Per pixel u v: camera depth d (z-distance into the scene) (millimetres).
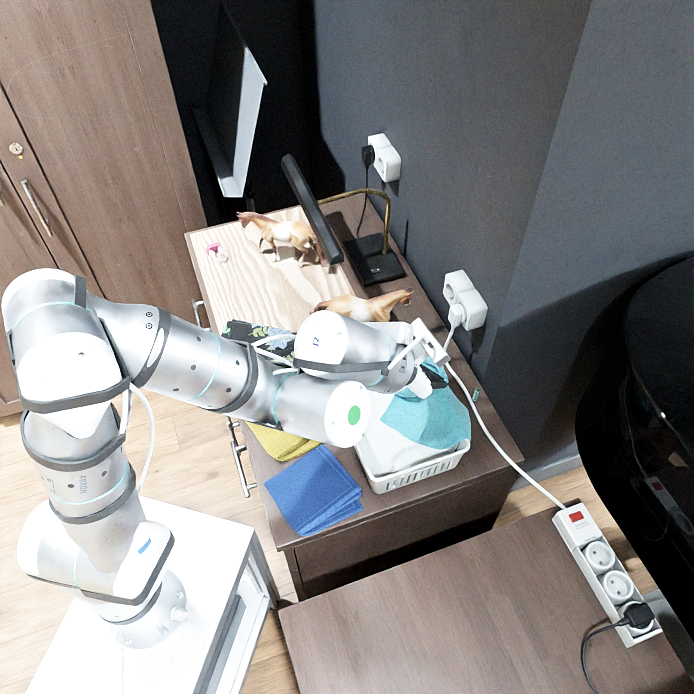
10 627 1722
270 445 1213
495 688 959
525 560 1081
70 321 640
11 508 1942
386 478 1076
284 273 1511
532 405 1504
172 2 1706
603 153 892
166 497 1956
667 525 1019
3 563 1834
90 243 1662
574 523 1081
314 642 1007
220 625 1217
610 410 1107
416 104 1228
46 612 1746
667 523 1017
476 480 1183
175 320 780
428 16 1072
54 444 676
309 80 1960
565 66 765
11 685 1631
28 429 688
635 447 1042
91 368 621
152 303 1909
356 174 1762
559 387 1478
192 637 1180
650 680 960
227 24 1670
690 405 948
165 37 1771
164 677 1138
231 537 1300
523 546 1096
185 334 778
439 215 1278
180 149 1534
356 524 1140
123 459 773
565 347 1326
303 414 885
